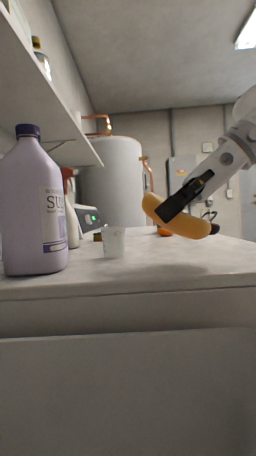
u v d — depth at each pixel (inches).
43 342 12.50
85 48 82.48
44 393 12.45
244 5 69.61
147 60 91.33
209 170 15.62
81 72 95.88
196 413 12.11
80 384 12.38
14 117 31.46
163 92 116.59
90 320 13.97
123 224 72.00
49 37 60.52
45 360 12.48
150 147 137.02
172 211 16.07
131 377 12.27
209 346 12.13
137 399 12.24
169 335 12.23
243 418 11.97
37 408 12.45
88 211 53.67
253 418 11.77
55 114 31.42
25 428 12.46
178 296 13.72
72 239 29.32
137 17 71.07
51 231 16.58
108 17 70.33
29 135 17.75
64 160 56.42
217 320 13.69
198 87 114.25
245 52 90.84
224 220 137.11
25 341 12.54
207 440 12.06
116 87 108.96
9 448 12.48
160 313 13.80
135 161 74.25
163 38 80.40
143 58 89.99
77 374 12.39
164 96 120.69
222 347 12.11
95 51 84.32
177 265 16.62
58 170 18.41
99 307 13.92
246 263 15.76
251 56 93.54
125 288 13.82
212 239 29.19
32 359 12.51
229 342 12.10
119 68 95.05
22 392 12.50
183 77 104.75
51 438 12.40
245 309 13.60
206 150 134.36
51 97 27.00
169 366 12.20
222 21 74.95
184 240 30.18
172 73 101.11
